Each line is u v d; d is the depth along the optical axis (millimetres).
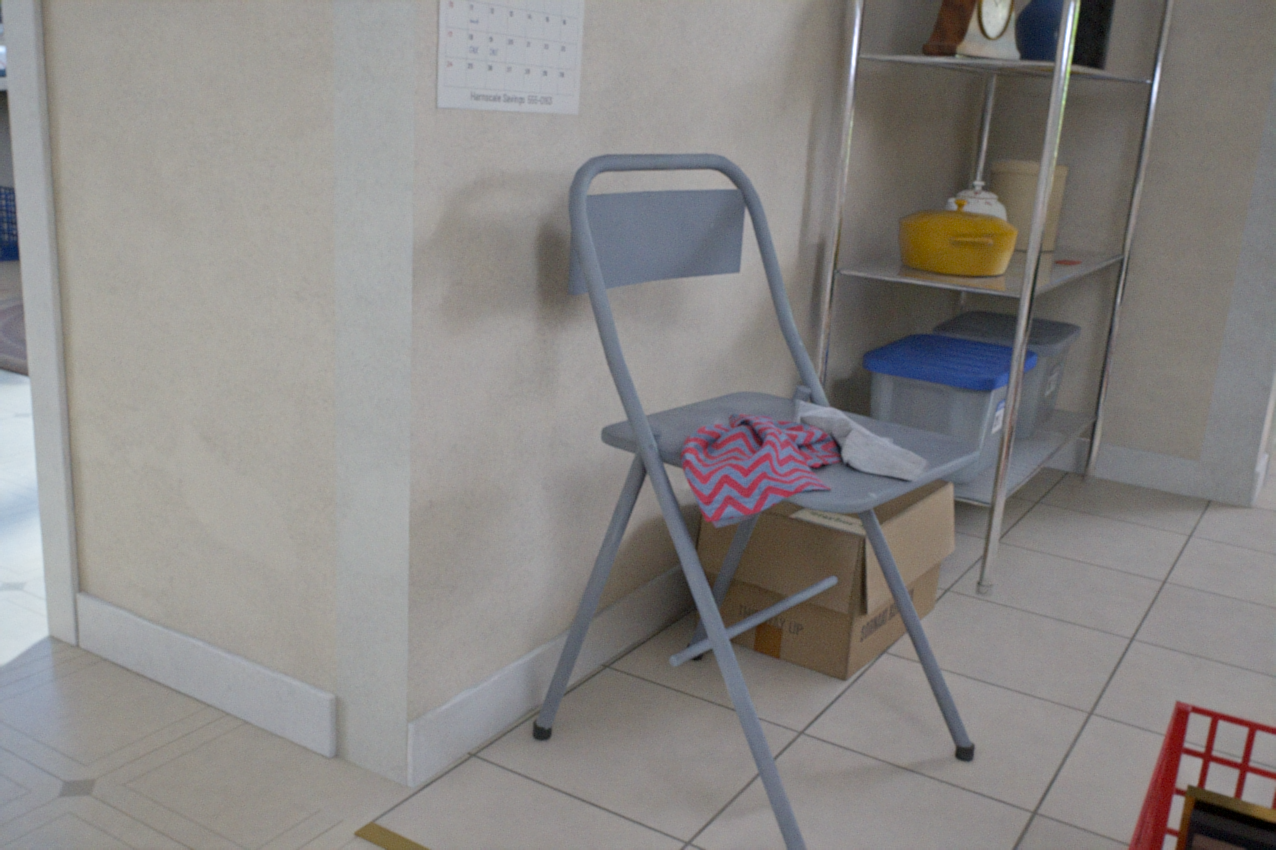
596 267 1480
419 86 1346
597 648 1905
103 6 1578
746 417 1559
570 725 1744
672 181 1849
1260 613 2293
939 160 2876
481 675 1669
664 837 1499
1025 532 2649
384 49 1351
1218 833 1036
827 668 1937
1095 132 2929
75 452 1804
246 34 1456
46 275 1732
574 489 1780
